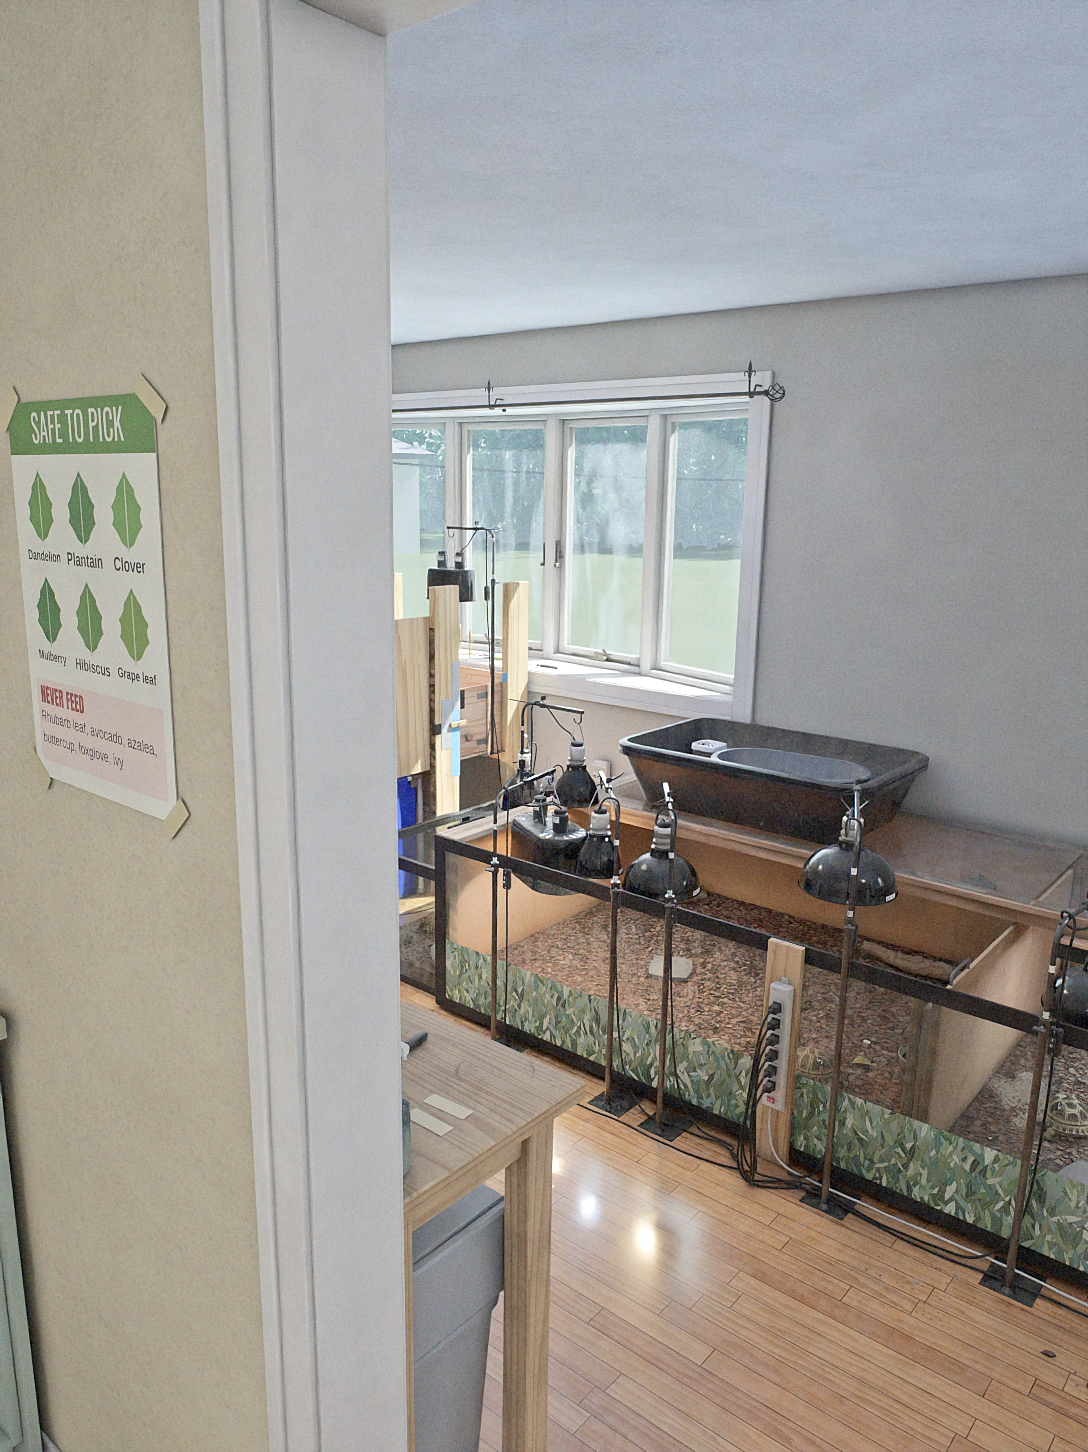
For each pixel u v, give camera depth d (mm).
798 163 2117
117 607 1166
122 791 1225
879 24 1482
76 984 1392
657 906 2836
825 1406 1982
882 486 3570
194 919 1172
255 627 995
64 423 1177
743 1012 3253
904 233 2664
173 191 987
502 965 3253
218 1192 1238
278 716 994
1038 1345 2131
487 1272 1628
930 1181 2455
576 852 3212
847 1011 3267
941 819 3593
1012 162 2080
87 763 1268
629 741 3706
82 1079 1428
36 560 1270
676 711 4223
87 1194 1480
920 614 3557
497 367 4549
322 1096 1096
